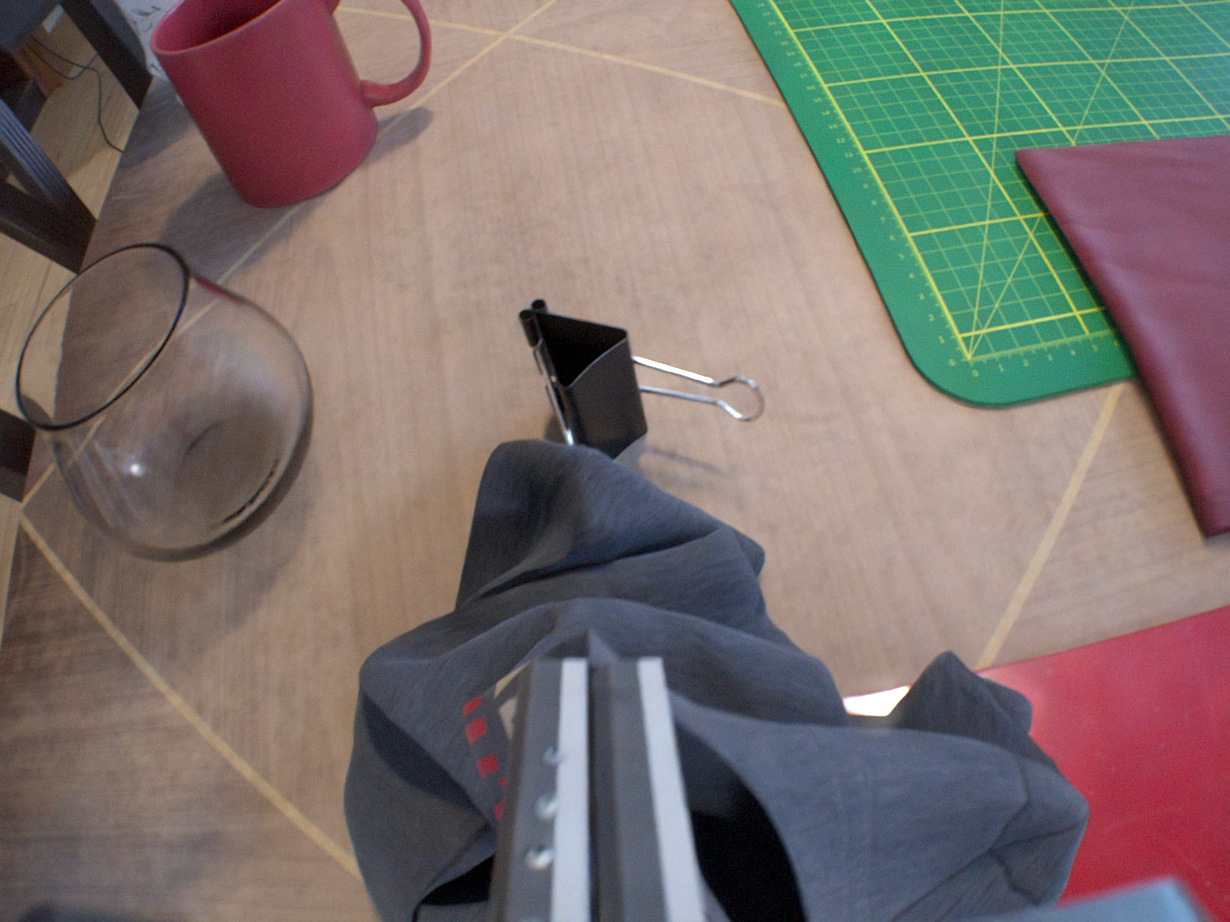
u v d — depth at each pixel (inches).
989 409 10.37
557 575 9.05
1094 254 10.86
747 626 8.96
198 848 8.84
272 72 11.93
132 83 23.13
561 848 2.95
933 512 9.81
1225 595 8.62
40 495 11.95
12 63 76.23
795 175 12.87
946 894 6.94
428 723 7.90
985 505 9.75
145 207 15.31
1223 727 7.78
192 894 8.54
